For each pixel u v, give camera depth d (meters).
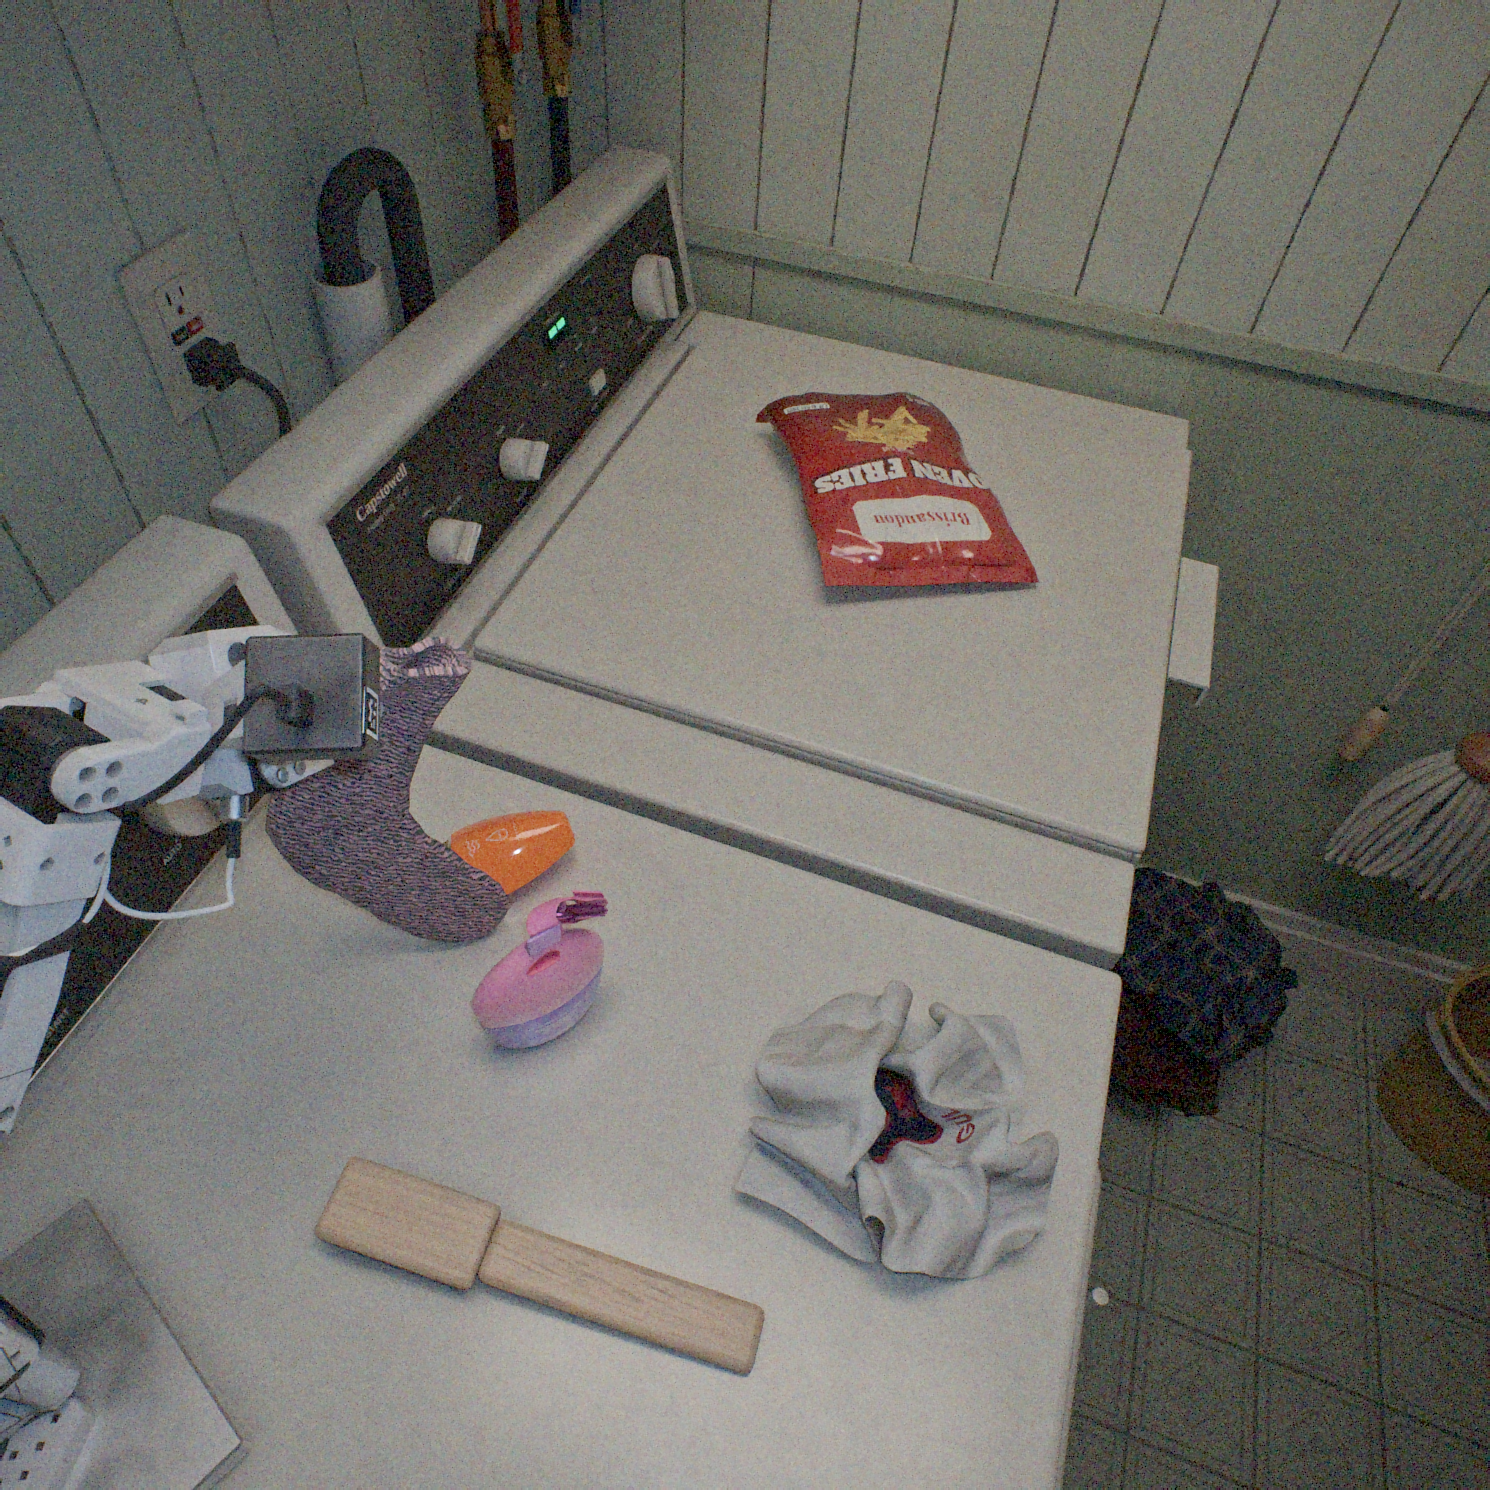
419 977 0.677
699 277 1.238
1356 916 1.588
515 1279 0.543
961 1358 0.544
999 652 0.867
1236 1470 1.272
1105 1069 0.650
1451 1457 1.288
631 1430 0.520
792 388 1.116
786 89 1.059
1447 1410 1.320
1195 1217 1.461
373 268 0.857
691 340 1.200
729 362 1.147
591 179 1.077
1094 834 0.752
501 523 0.932
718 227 1.178
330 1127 0.613
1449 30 0.848
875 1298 0.562
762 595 0.903
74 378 0.673
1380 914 1.567
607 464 1.019
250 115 0.744
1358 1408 1.318
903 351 1.212
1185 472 1.041
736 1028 0.661
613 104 1.132
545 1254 0.552
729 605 0.893
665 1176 0.600
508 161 1.000
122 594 0.655
